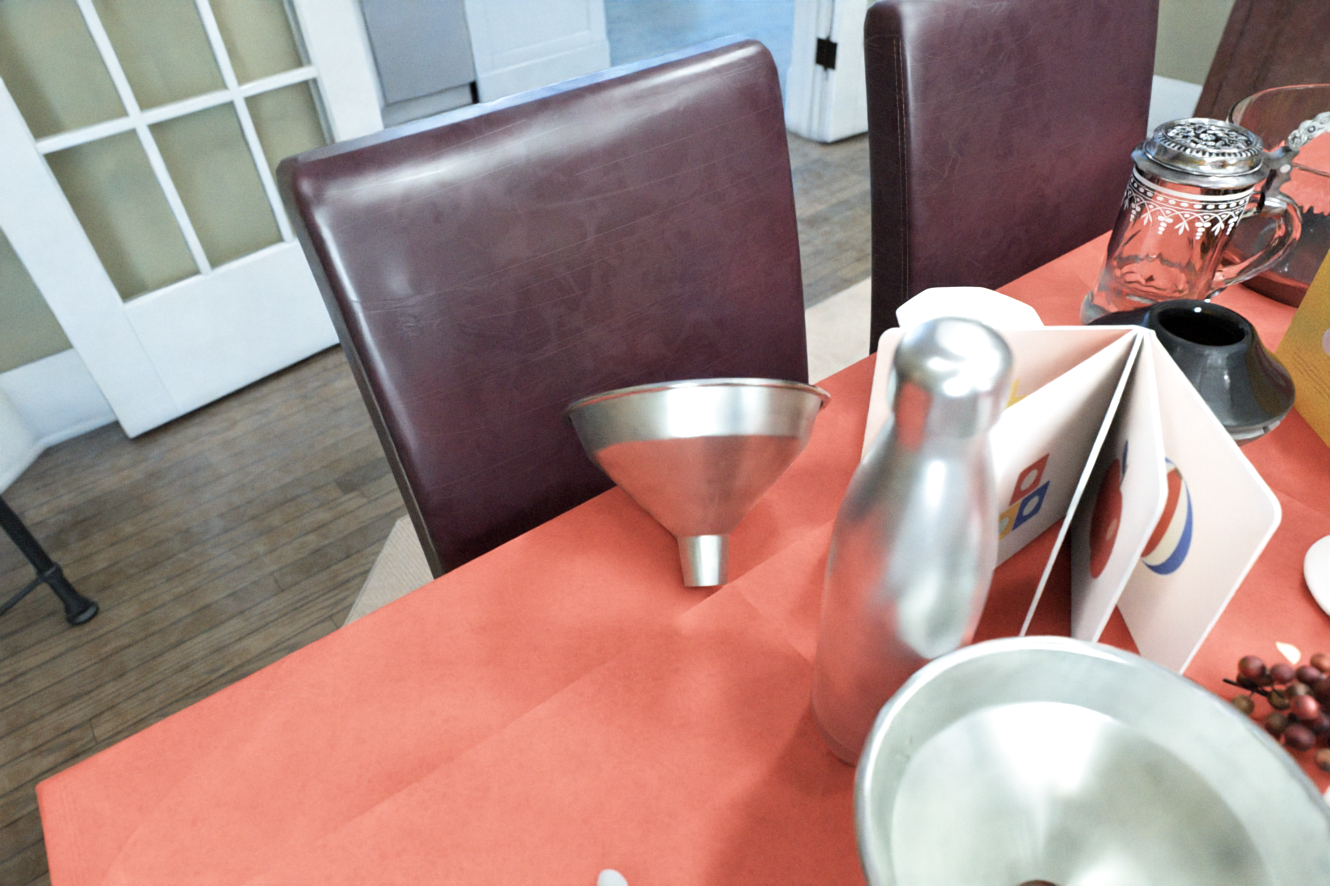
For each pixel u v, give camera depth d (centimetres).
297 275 200.1
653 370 70.9
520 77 346.6
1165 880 35.1
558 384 66.0
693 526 52.3
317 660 52.1
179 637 149.2
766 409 48.7
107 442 191.1
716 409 47.7
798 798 44.5
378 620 54.2
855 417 67.7
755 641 52.1
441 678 50.9
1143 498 42.0
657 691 49.7
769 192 72.8
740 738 47.2
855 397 69.5
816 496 61.3
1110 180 98.1
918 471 32.2
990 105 82.7
